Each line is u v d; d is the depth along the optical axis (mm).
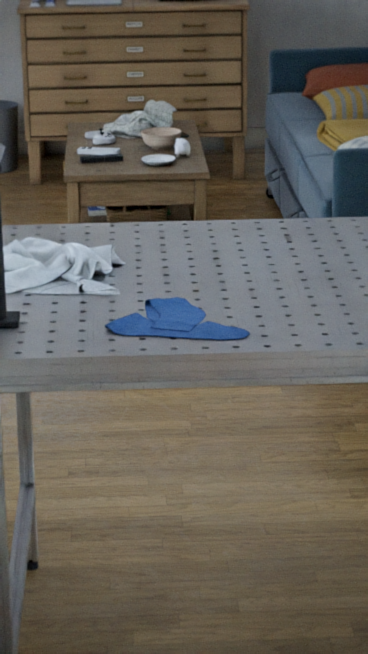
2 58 7419
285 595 3426
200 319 2719
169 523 3767
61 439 4259
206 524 3759
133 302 2819
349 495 3903
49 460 4128
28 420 3430
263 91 7537
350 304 2794
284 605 3384
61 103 6855
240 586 3467
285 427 4320
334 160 4839
